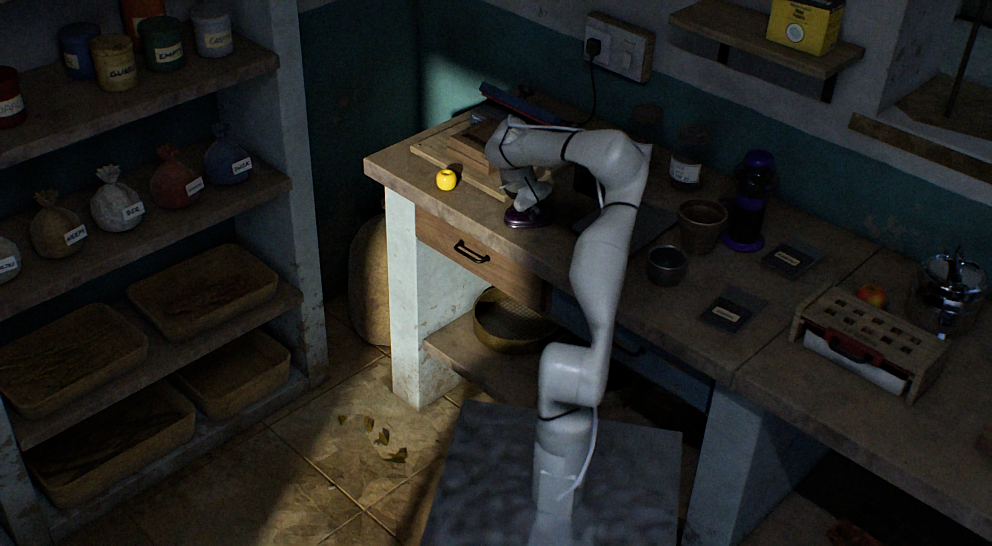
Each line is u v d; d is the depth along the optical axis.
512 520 1.751
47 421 2.476
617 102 2.785
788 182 2.501
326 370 3.172
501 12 2.956
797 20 2.160
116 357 2.656
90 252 2.396
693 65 2.556
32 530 2.590
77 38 2.279
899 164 2.273
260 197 2.633
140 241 2.438
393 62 3.240
